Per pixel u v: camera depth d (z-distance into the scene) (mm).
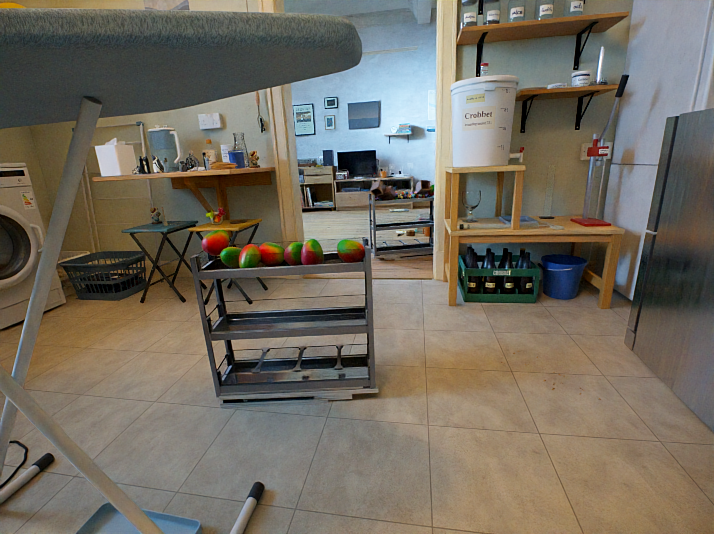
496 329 1560
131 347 1565
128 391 1246
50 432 563
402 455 917
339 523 749
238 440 996
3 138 2291
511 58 1835
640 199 1624
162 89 436
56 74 343
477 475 846
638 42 1623
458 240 1724
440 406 1093
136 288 2282
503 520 735
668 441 907
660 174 1158
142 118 2286
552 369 1247
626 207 1736
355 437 987
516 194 1619
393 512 767
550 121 1889
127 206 2500
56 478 891
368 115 5566
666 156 1127
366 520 752
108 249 2638
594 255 2051
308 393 1126
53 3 2163
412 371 1283
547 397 1105
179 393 1222
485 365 1295
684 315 1038
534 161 1961
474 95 1595
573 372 1223
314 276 2442
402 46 5218
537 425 992
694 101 1304
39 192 2527
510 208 2057
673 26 1394
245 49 308
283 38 306
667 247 1121
